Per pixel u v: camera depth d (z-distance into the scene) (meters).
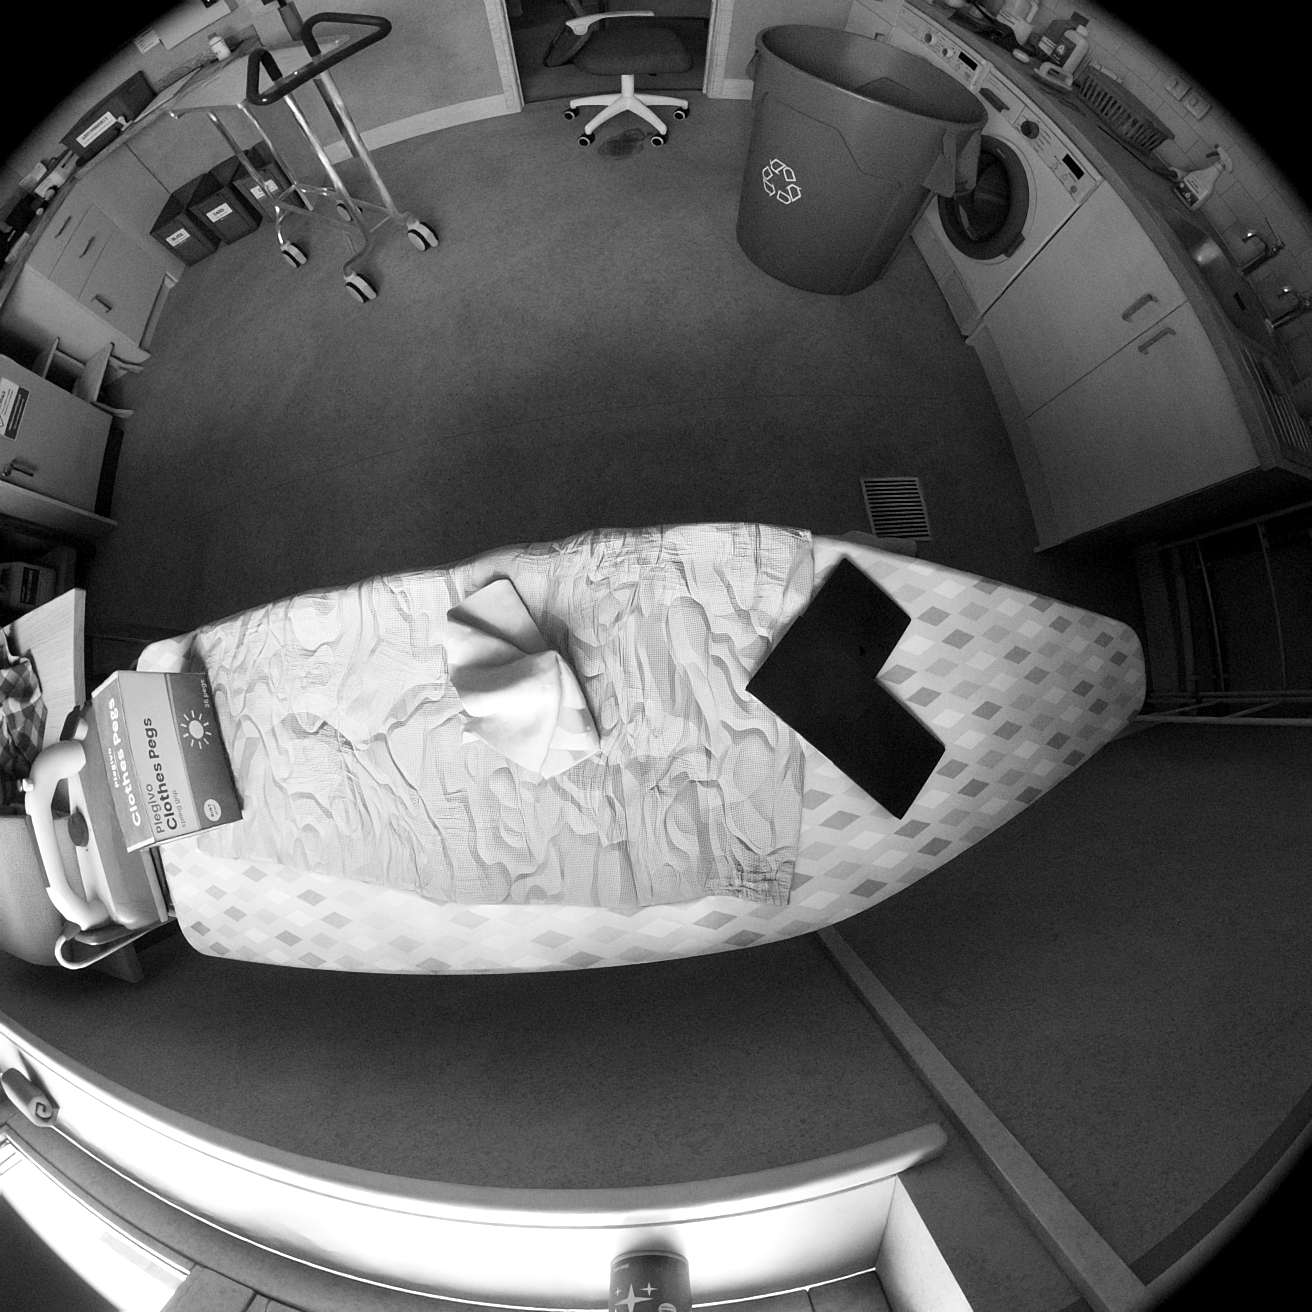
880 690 0.404
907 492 1.329
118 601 1.318
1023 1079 0.262
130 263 1.035
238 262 1.373
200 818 0.345
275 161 1.060
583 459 1.332
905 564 0.416
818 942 0.601
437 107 1.272
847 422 1.339
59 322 0.859
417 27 0.796
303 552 1.323
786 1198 0.219
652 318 1.350
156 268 1.202
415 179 1.383
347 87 0.992
